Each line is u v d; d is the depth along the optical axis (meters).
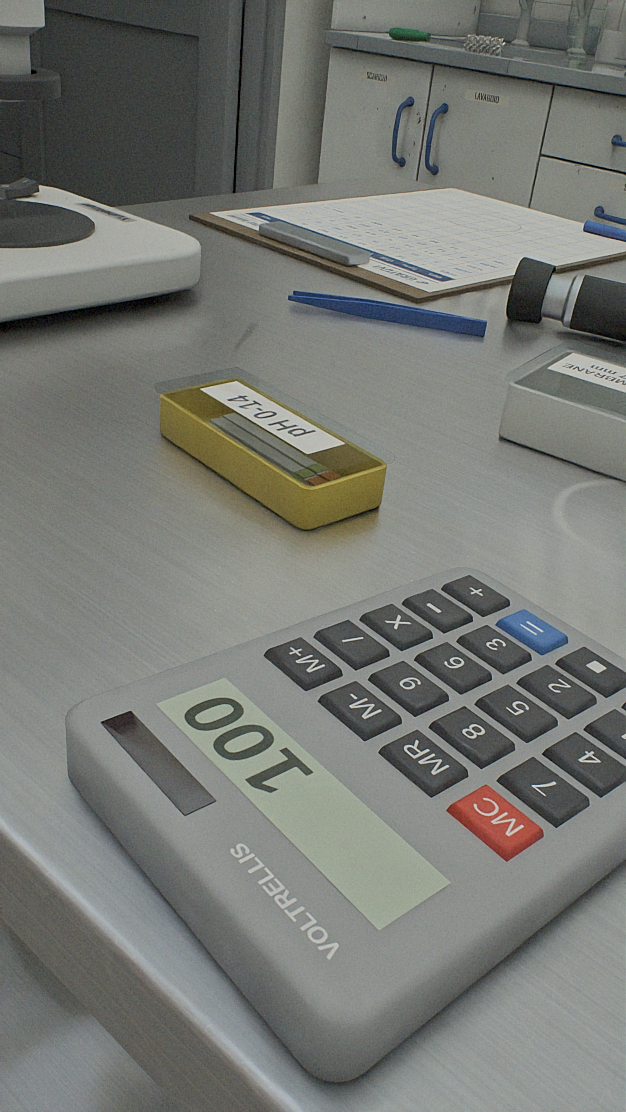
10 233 0.509
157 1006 0.186
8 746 0.234
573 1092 0.174
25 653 0.264
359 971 0.169
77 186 2.846
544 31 2.480
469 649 0.261
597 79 1.844
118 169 2.689
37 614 0.280
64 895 0.200
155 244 0.530
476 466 0.396
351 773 0.213
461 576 0.297
